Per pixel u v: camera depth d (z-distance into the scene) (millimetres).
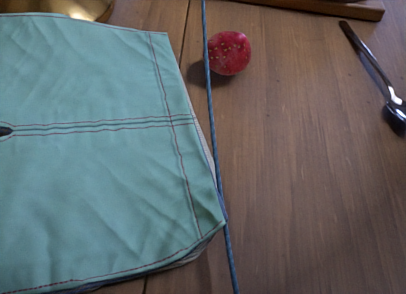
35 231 313
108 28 464
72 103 397
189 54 465
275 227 336
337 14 527
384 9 517
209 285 303
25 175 343
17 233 311
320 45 490
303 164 378
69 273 294
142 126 384
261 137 395
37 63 426
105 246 309
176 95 413
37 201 329
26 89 405
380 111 427
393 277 315
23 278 290
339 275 314
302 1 524
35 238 309
